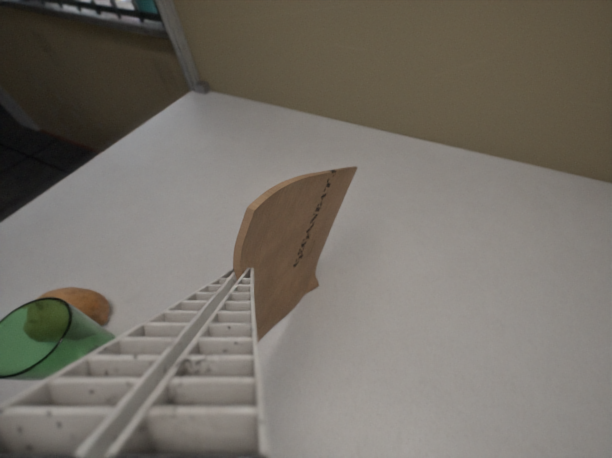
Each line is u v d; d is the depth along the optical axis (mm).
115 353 86
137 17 979
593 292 427
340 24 558
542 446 313
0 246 486
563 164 587
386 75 596
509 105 545
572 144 552
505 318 403
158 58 1139
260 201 140
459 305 416
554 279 441
